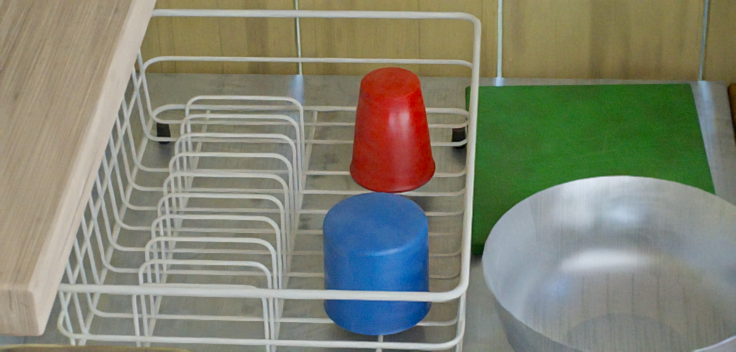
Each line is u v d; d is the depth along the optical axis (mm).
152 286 1384
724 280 1503
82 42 939
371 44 1858
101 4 971
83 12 964
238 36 1868
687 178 1675
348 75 1881
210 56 1884
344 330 1532
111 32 946
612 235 1542
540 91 1802
